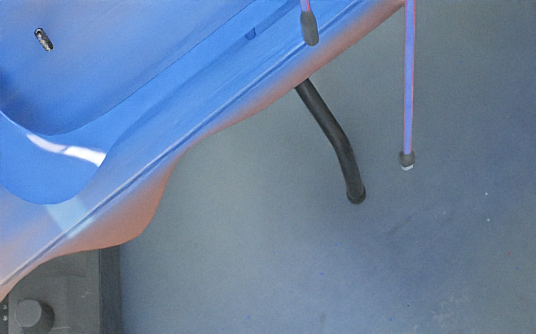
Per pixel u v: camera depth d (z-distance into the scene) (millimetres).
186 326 1482
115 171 749
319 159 1556
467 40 1602
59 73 786
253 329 1468
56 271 1334
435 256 1476
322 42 786
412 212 1505
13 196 751
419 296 1456
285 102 1600
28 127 772
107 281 1374
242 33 749
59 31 801
